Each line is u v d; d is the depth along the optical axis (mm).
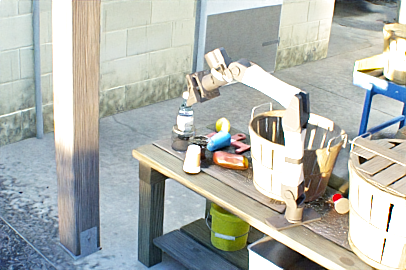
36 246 2829
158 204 2643
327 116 4572
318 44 5796
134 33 4185
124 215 3140
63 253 2799
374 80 3750
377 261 1914
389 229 1823
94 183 2681
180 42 4523
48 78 3828
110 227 3030
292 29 5428
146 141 3957
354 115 4632
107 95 4217
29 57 3670
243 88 4987
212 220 2651
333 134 2386
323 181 2273
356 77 3841
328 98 4926
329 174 2293
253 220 2162
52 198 3233
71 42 2336
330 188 2393
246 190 2334
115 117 4271
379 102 4938
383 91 3723
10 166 3515
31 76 3733
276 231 2094
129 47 4199
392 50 3681
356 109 4751
